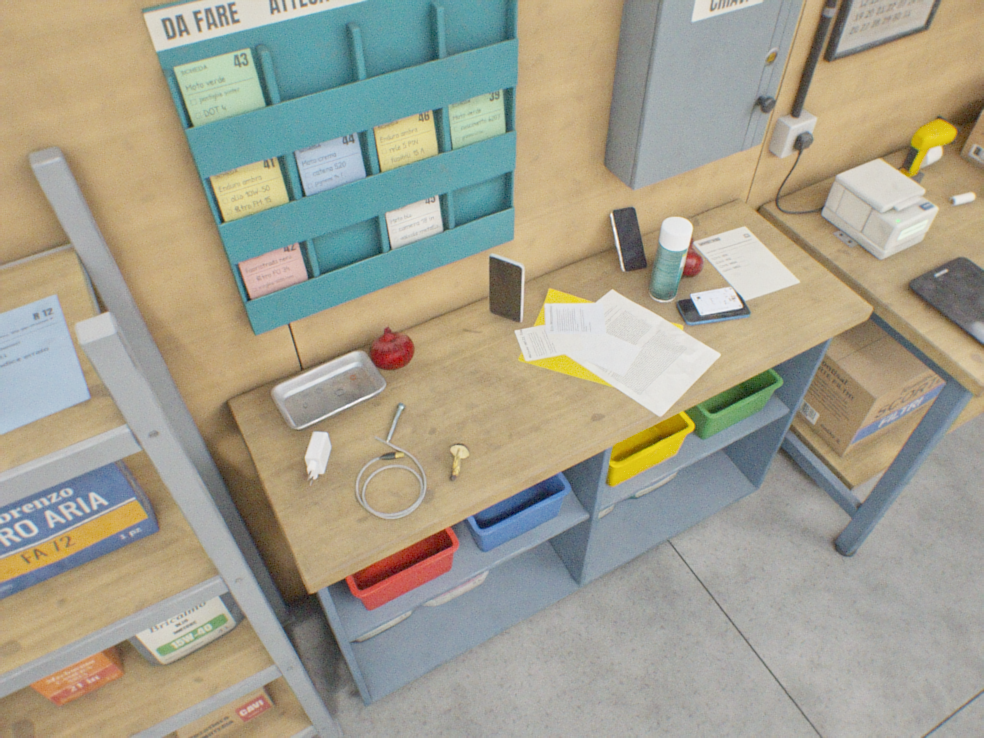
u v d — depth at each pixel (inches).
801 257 69.72
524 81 53.10
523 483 54.88
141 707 57.41
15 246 43.00
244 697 68.92
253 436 56.79
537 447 56.21
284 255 52.43
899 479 76.63
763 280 67.66
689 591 86.34
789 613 84.64
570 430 57.20
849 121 76.39
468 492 53.75
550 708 78.16
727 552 89.44
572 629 83.51
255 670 59.27
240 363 57.58
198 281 50.79
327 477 54.52
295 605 85.20
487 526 69.98
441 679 80.03
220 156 44.16
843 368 82.87
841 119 75.45
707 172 70.42
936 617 84.26
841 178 72.78
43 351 38.47
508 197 58.89
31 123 39.11
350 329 61.01
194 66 41.09
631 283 67.44
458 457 54.60
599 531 86.05
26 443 34.89
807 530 91.28
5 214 41.53
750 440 87.14
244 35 41.39
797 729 76.77
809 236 74.65
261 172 47.30
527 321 64.44
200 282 50.92
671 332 63.54
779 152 71.65
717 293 65.67
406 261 57.19
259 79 43.47
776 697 78.81
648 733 76.58
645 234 72.09
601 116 59.00
